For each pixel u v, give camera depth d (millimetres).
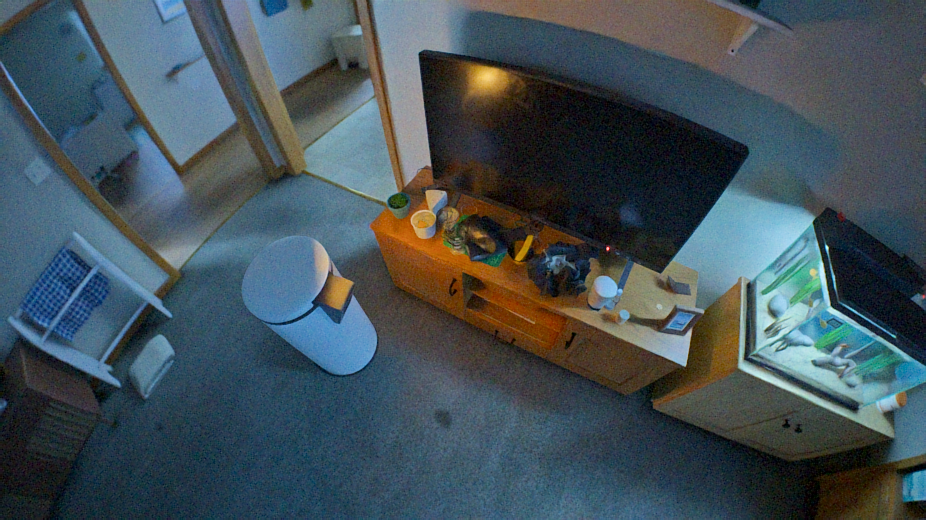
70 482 922
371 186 2266
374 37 1095
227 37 1453
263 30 2638
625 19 682
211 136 2701
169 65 1970
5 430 516
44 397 754
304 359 1543
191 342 1567
